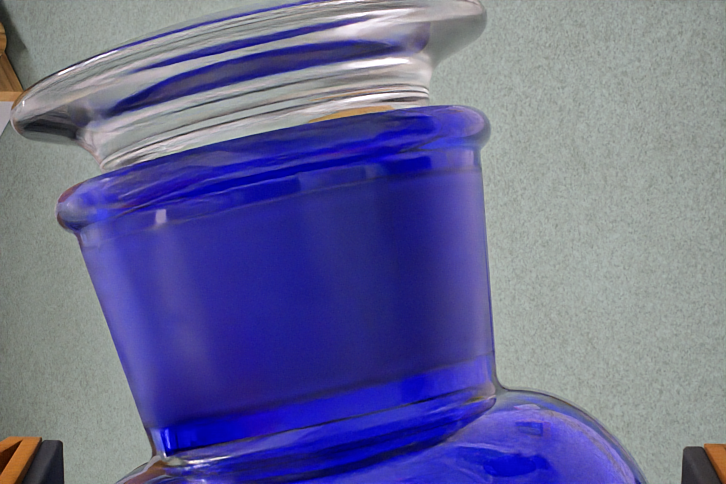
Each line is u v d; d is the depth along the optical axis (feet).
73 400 7.210
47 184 7.287
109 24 6.890
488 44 5.347
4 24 7.490
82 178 7.085
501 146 5.325
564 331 5.166
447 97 5.490
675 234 4.842
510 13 5.272
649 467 4.948
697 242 4.787
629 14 4.930
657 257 4.893
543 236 5.212
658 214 4.884
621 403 5.014
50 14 7.211
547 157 5.186
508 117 5.298
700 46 4.750
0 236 7.594
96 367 7.069
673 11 4.814
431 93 5.544
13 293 7.533
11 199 7.511
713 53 4.719
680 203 4.825
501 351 5.363
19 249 7.479
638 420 4.970
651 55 4.878
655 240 4.896
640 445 4.969
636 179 4.937
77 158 7.106
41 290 7.360
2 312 7.610
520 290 5.292
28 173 7.397
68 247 7.187
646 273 4.925
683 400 4.847
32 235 7.394
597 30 5.020
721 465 0.516
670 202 4.850
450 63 5.474
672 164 4.839
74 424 7.212
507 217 5.319
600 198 5.039
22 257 7.464
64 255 7.212
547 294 5.210
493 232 5.366
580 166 5.091
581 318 5.114
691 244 4.803
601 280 5.050
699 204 4.776
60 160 7.203
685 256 4.820
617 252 5.001
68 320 7.211
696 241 4.789
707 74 4.737
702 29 4.743
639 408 4.966
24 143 7.410
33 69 7.330
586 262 5.090
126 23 6.801
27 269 7.437
